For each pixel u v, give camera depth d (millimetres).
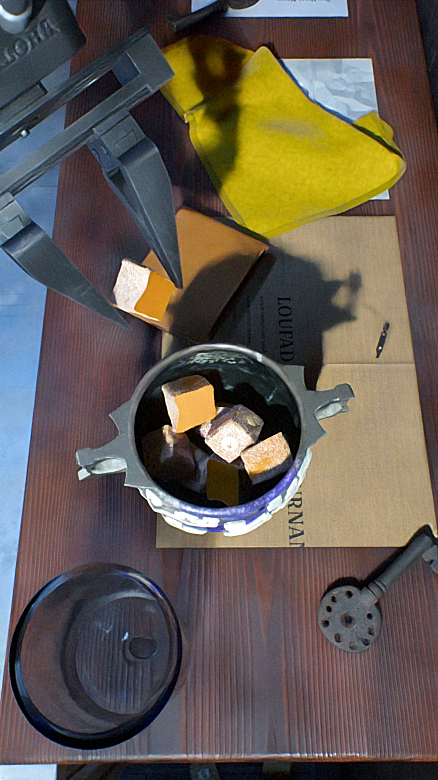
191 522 370
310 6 705
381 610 468
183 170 620
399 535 484
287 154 609
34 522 491
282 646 458
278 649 458
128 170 314
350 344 544
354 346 544
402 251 586
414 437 513
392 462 505
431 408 528
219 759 433
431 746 436
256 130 622
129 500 498
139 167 315
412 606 469
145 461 400
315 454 507
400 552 484
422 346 550
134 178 317
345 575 477
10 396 708
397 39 687
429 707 445
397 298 562
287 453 382
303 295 562
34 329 740
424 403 530
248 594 472
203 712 442
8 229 307
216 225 570
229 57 667
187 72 666
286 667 453
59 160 313
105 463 389
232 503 404
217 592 472
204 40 676
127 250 585
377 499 494
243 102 633
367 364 537
